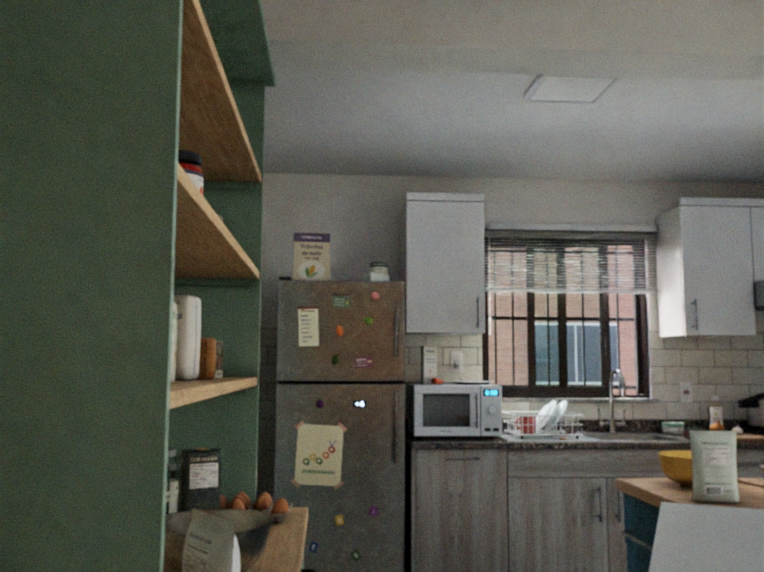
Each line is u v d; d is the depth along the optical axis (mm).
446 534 3744
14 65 937
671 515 1405
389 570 3600
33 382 899
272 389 4340
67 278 914
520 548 3761
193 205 1136
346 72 2933
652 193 4619
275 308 4390
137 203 929
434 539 3737
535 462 3811
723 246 4259
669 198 4623
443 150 3984
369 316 3721
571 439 3983
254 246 2118
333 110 3369
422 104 3286
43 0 948
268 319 4380
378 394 3684
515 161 4192
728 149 3953
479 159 4155
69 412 898
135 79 945
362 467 3642
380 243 4472
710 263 4243
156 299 919
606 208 4590
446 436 4071
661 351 4520
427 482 3764
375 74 2952
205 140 1733
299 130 3658
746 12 2334
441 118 3470
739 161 4183
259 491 4276
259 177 2080
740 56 2330
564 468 3818
